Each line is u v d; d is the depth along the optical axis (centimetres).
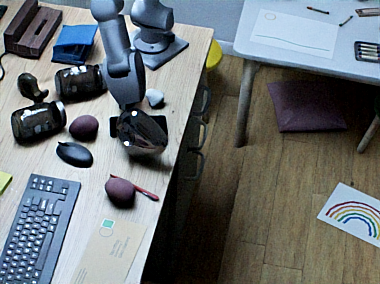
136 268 181.1
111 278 178.5
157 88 224.9
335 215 293.1
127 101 196.0
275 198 297.6
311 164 311.0
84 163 201.4
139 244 185.8
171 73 229.8
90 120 206.2
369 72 274.0
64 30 232.1
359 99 340.0
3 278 174.2
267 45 280.8
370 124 329.3
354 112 333.9
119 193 190.5
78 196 195.3
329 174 307.7
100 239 186.1
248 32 285.5
